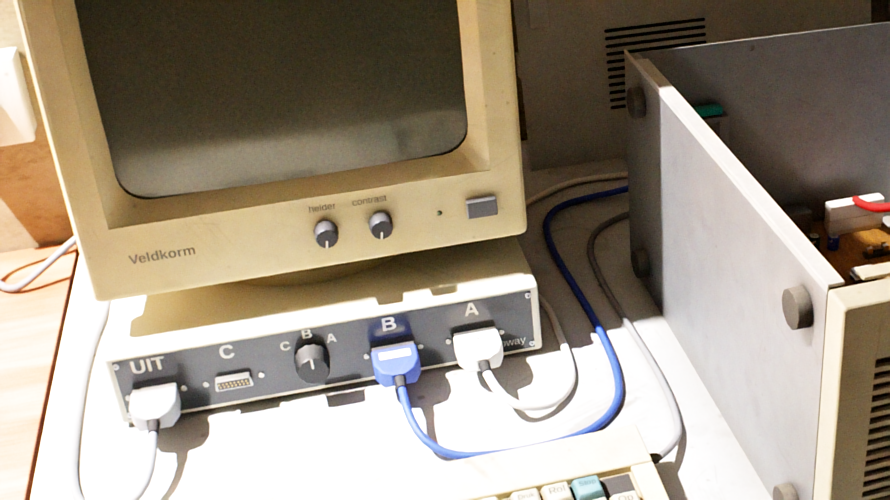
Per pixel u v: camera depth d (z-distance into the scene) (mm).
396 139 814
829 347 617
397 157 821
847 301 597
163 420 782
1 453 845
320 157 802
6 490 809
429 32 785
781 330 682
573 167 1172
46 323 1002
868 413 630
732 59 949
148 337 809
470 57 797
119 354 791
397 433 813
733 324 766
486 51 792
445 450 780
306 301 848
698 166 784
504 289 860
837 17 1211
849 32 969
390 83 792
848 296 601
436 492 711
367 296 853
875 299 598
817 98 989
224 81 756
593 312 933
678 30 1166
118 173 766
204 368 814
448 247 913
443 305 849
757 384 739
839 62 980
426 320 850
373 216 818
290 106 778
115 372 794
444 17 784
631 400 842
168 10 725
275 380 835
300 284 869
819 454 655
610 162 1180
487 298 857
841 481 648
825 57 974
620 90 1167
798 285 645
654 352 893
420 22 780
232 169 787
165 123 758
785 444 706
